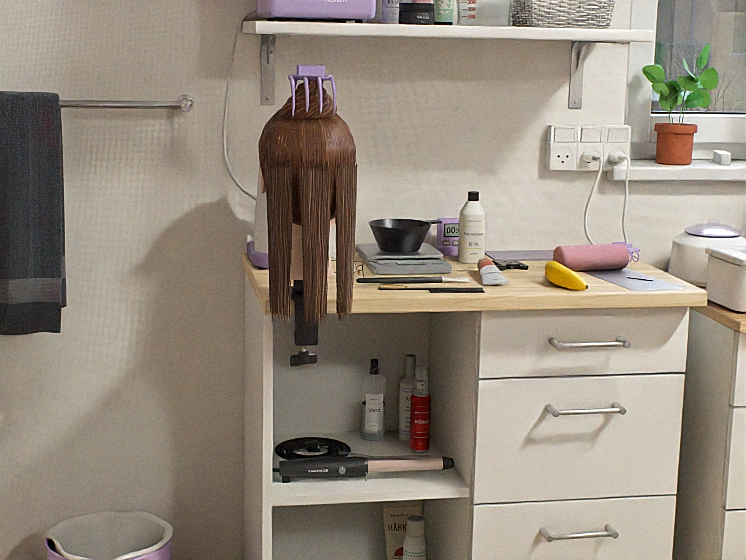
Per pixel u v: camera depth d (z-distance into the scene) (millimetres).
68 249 2500
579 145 2629
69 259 2505
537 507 2363
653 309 2329
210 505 2656
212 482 2648
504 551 2368
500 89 2600
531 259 2551
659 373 2368
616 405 2332
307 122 2031
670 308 2335
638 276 2408
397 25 2266
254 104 2513
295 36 2503
